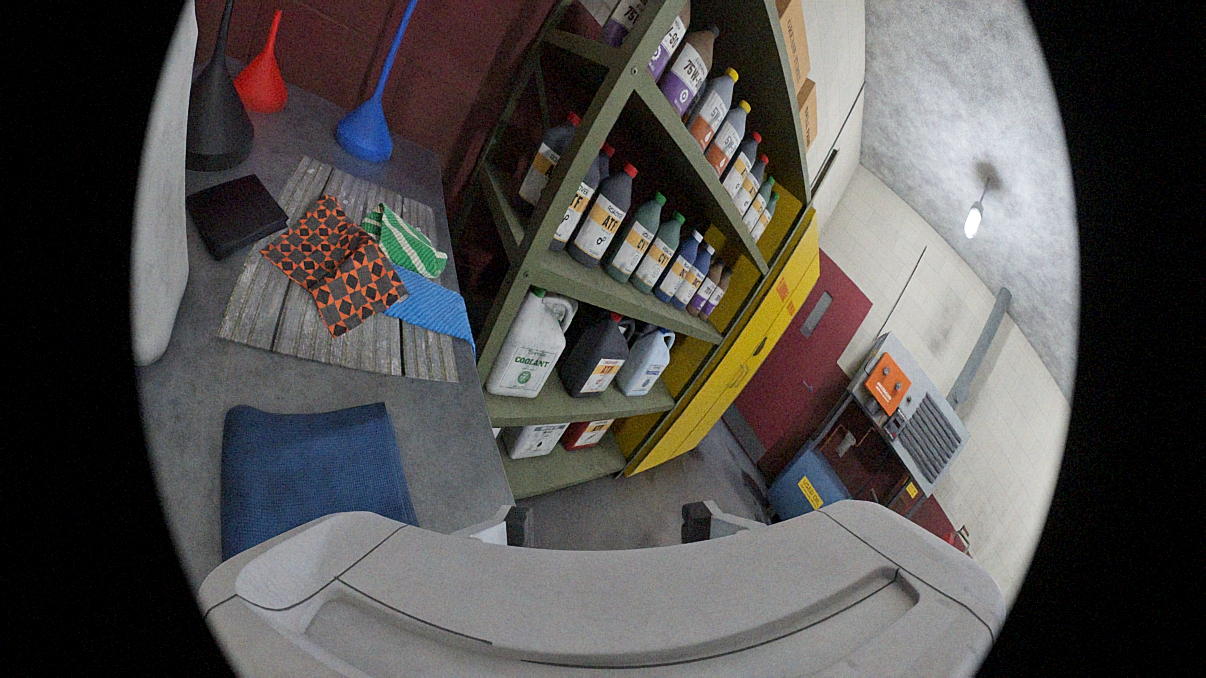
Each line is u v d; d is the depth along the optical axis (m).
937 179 1.739
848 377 2.725
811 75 1.449
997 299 1.436
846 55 1.553
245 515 0.083
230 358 0.127
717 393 1.867
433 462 0.233
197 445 0.077
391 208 0.424
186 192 0.127
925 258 2.236
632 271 0.876
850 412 2.640
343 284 0.253
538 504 1.252
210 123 0.151
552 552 0.077
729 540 0.077
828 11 1.222
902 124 1.803
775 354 3.188
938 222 2.039
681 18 0.518
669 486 1.957
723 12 0.645
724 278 1.286
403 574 0.055
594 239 0.722
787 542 0.069
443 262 0.417
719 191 0.762
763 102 0.867
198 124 0.135
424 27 0.547
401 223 0.390
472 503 0.233
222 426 0.100
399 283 0.313
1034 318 1.036
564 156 0.508
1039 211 0.709
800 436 2.986
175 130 0.060
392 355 0.269
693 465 2.350
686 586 0.061
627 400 1.247
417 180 0.548
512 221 0.635
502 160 0.853
